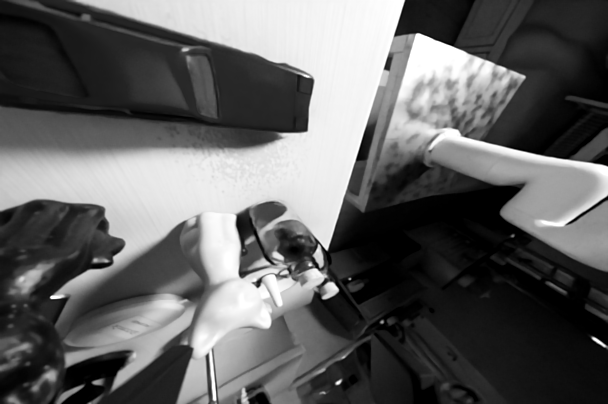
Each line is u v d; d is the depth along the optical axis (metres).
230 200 0.156
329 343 1.403
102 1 0.073
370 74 0.143
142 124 0.101
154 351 0.250
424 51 0.296
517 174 0.353
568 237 0.287
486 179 0.406
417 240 2.108
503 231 2.883
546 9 0.632
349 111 0.155
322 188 0.200
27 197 0.098
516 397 1.275
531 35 0.638
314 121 0.146
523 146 0.947
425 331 1.707
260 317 0.112
